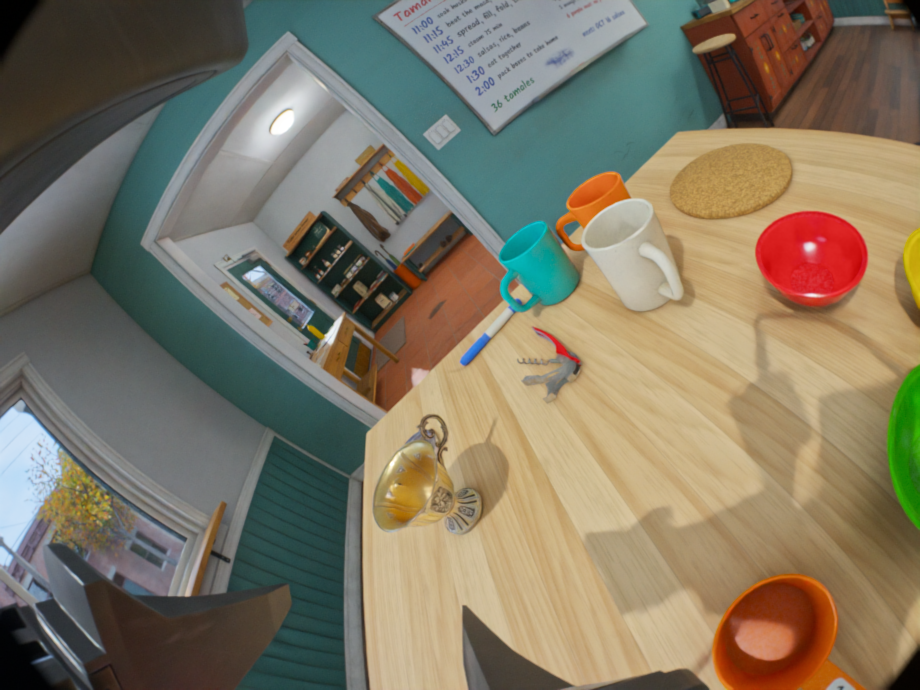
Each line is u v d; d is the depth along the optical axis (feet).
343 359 7.700
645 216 0.919
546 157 5.127
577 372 1.043
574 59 4.313
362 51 3.678
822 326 0.474
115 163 2.728
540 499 0.841
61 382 2.189
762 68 3.381
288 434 6.311
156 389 4.096
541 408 1.080
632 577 0.519
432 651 0.661
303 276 13.503
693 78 4.747
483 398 1.352
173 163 3.515
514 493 0.919
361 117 4.201
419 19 3.567
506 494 0.937
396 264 14.724
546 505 0.813
